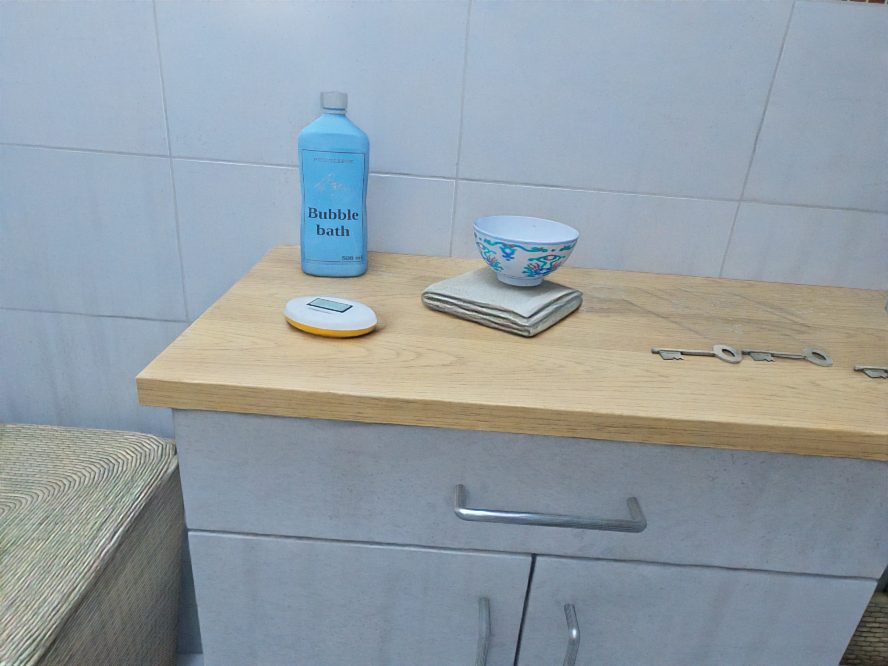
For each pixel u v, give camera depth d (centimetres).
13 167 83.2
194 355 52.4
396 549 57.5
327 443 52.7
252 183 83.3
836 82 76.4
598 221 84.3
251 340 56.0
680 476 53.3
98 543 73.4
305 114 79.5
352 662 64.0
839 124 78.4
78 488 82.0
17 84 78.8
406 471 53.7
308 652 63.5
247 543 57.6
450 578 58.8
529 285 67.4
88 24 75.7
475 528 56.2
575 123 79.1
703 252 85.7
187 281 89.4
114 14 75.2
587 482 53.8
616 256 86.3
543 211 83.9
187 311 91.5
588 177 81.9
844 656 72.8
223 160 82.2
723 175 81.3
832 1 72.9
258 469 54.0
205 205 84.7
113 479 84.4
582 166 81.3
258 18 75.0
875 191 81.7
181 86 78.4
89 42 76.5
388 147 80.9
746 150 80.0
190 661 120.5
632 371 55.8
